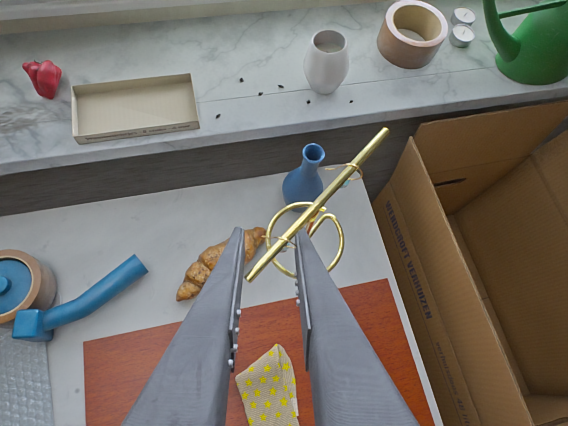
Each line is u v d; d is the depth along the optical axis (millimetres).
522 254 890
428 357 740
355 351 120
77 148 537
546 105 675
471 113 798
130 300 581
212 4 630
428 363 744
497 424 556
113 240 614
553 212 790
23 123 545
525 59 617
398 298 618
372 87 624
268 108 591
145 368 545
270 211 656
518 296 928
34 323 503
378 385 109
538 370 908
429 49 610
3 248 594
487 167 826
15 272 533
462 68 657
